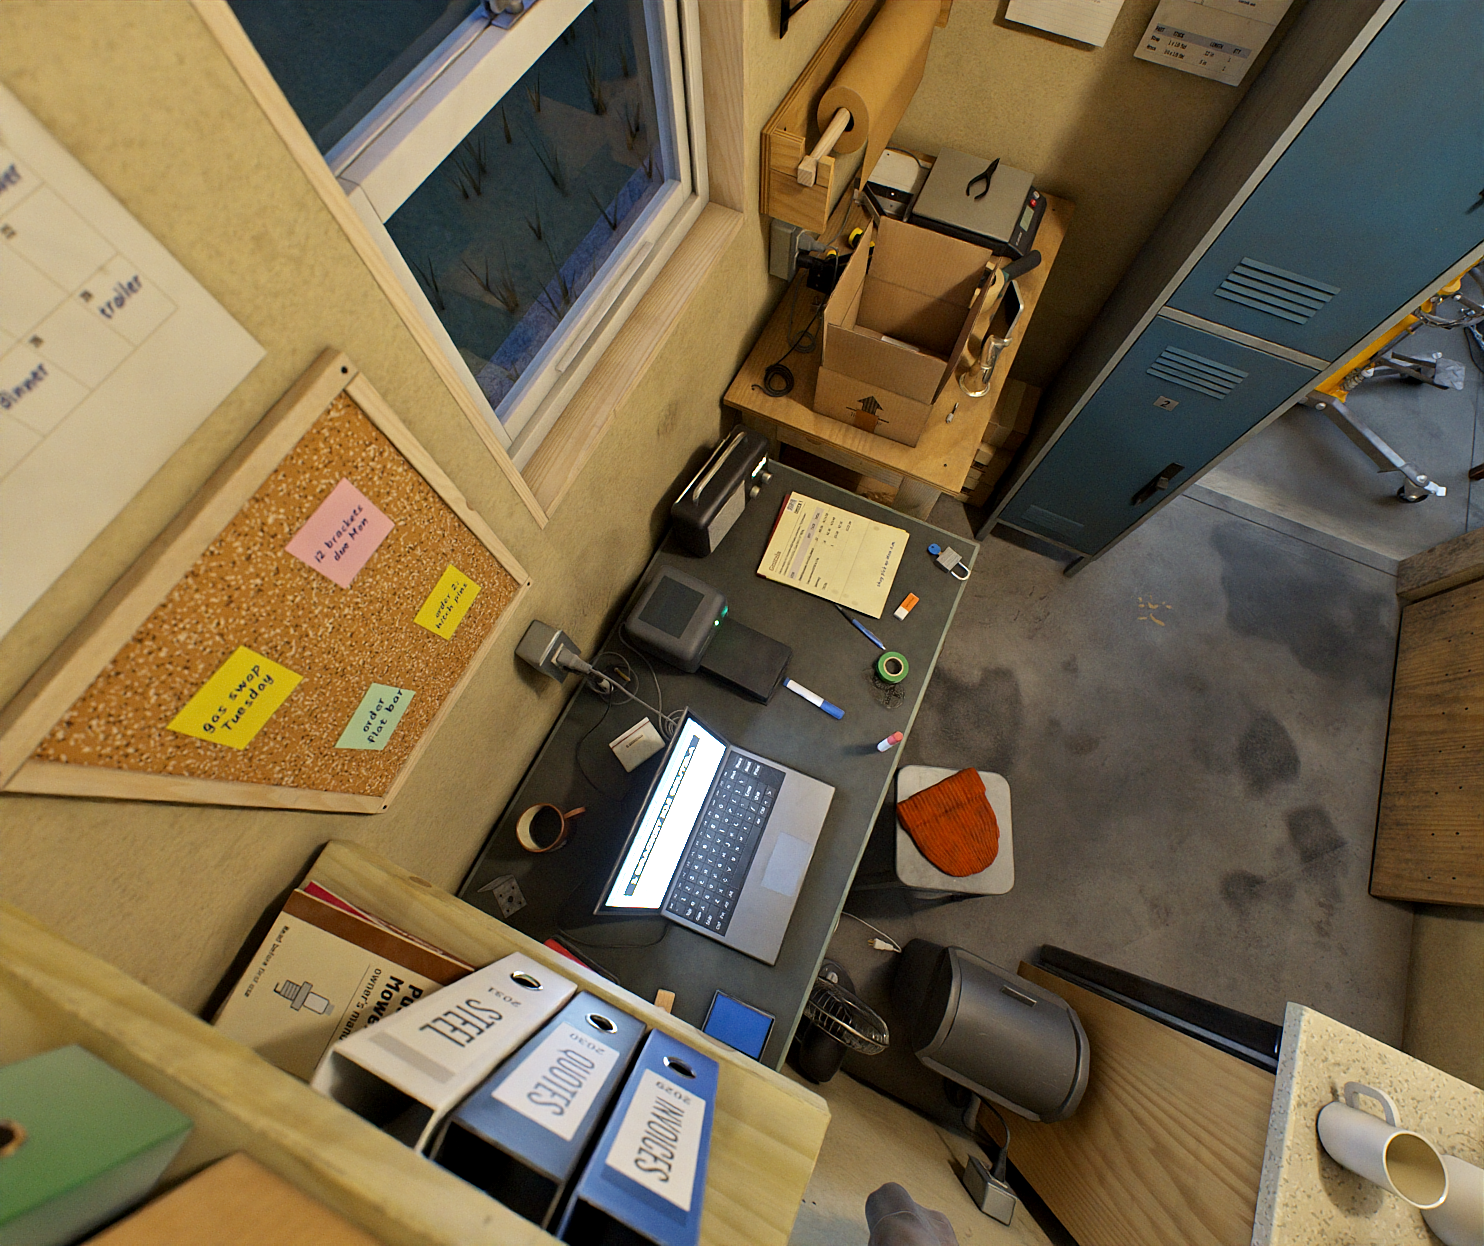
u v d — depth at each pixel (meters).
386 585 0.587
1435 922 1.701
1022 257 1.355
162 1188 0.250
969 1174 1.223
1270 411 1.276
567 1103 0.398
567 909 1.044
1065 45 1.248
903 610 1.223
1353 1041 0.869
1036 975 1.595
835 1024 1.626
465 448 0.626
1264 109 1.035
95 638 0.370
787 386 1.269
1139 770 1.884
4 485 0.313
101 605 0.375
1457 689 1.775
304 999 0.583
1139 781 1.873
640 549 1.216
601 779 1.116
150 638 0.405
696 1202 0.363
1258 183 0.964
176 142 0.323
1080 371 1.581
